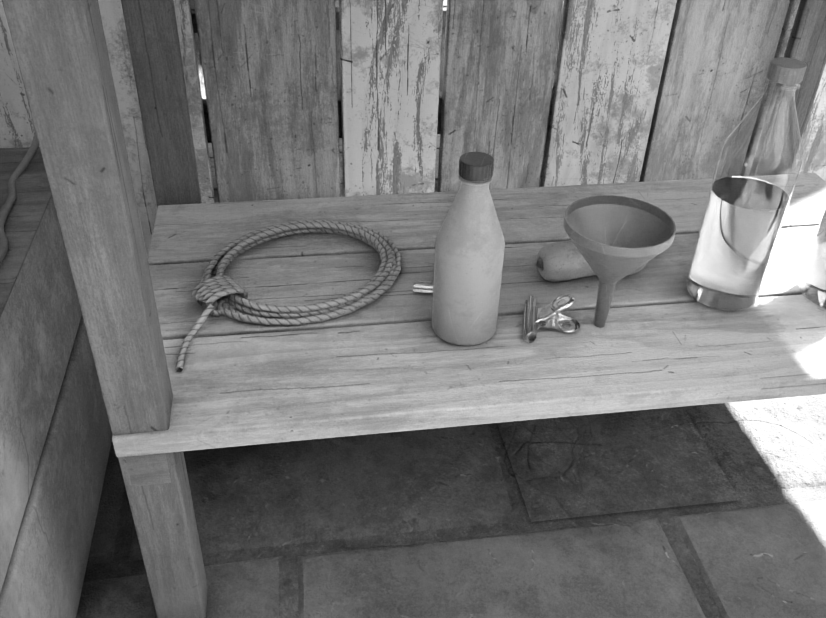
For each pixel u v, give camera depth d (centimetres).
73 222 62.5
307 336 87.6
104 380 71.3
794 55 118.1
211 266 95.5
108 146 59.5
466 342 86.2
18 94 110.2
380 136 121.6
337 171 123.7
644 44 119.7
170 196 115.7
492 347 86.9
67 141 58.8
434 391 81.0
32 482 81.6
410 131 121.8
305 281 96.2
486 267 81.2
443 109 121.0
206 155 119.1
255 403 78.9
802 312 93.7
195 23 113.3
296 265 99.0
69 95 57.0
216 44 110.4
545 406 80.7
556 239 105.9
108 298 66.7
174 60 105.1
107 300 66.8
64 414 92.6
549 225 108.6
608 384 82.5
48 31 54.5
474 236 79.7
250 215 108.6
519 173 128.7
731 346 88.2
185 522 83.0
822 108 130.5
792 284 98.4
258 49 111.6
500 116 122.7
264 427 76.6
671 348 87.6
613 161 130.0
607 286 86.9
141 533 82.8
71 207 61.7
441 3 111.9
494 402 79.9
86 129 58.6
